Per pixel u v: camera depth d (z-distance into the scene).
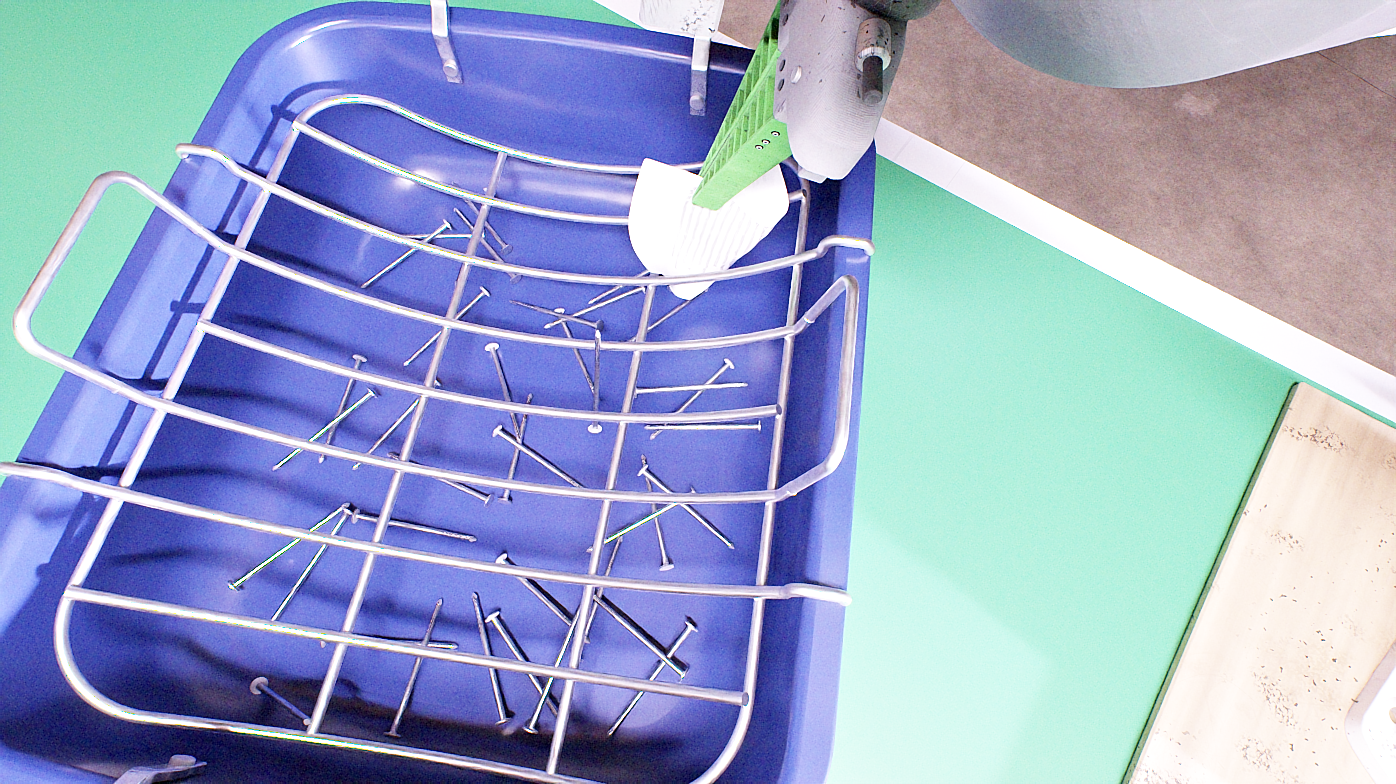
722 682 0.371
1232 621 0.384
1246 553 0.398
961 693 0.376
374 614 0.386
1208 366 0.451
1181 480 0.422
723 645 0.379
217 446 0.391
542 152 0.478
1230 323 0.467
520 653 0.374
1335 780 0.357
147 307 0.342
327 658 0.377
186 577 0.376
